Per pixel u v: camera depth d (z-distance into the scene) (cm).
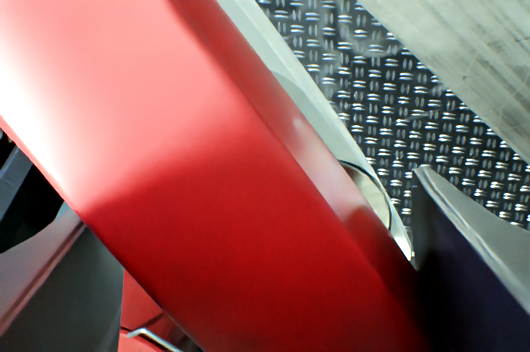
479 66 30.9
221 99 10.3
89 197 10.7
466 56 30.7
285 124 11.0
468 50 30.5
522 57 30.2
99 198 10.7
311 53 147.1
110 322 12.9
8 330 8.7
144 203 10.7
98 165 10.5
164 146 10.4
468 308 10.7
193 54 10.1
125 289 151.1
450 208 11.7
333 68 148.6
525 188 160.2
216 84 10.2
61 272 10.5
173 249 11.0
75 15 9.8
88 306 11.7
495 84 31.4
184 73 10.1
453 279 11.3
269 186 10.7
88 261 11.8
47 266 10.3
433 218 12.3
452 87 32.0
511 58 30.3
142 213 10.7
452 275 11.4
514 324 8.9
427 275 12.9
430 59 31.2
